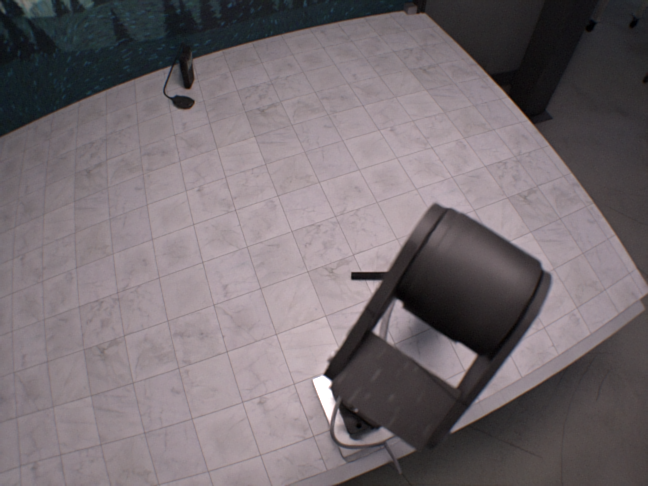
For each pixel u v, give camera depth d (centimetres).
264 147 101.4
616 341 143.7
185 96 109.6
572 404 132.5
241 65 119.3
